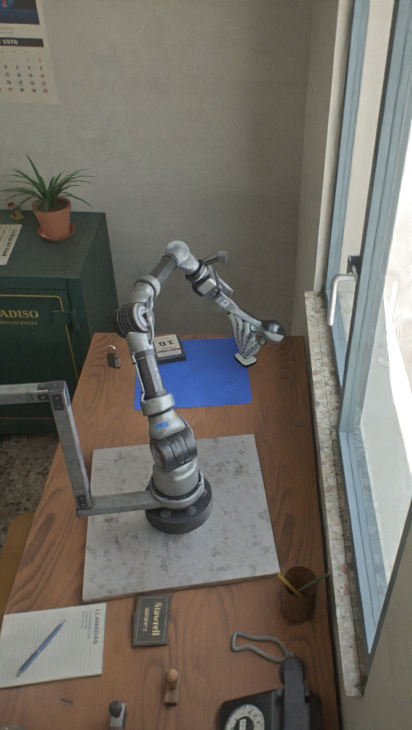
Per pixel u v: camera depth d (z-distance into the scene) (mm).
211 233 2722
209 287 1744
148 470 1702
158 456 1448
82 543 1541
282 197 2629
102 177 2548
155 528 1561
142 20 2196
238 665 1333
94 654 1329
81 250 2385
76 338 2412
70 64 2278
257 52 2274
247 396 1967
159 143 2469
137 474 1690
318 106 1924
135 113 2394
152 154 2495
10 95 2332
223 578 1466
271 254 2797
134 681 1298
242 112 2405
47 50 2241
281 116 2420
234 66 2301
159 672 1314
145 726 1234
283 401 1958
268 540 1550
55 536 1553
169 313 2977
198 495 1537
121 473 1690
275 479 1721
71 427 1323
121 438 1810
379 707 926
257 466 1730
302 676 1210
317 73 1969
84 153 2484
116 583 1444
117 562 1486
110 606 1420
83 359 2475
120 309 1459
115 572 1465
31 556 1508
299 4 2182
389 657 866
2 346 2421
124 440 1805
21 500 2532
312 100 2126
